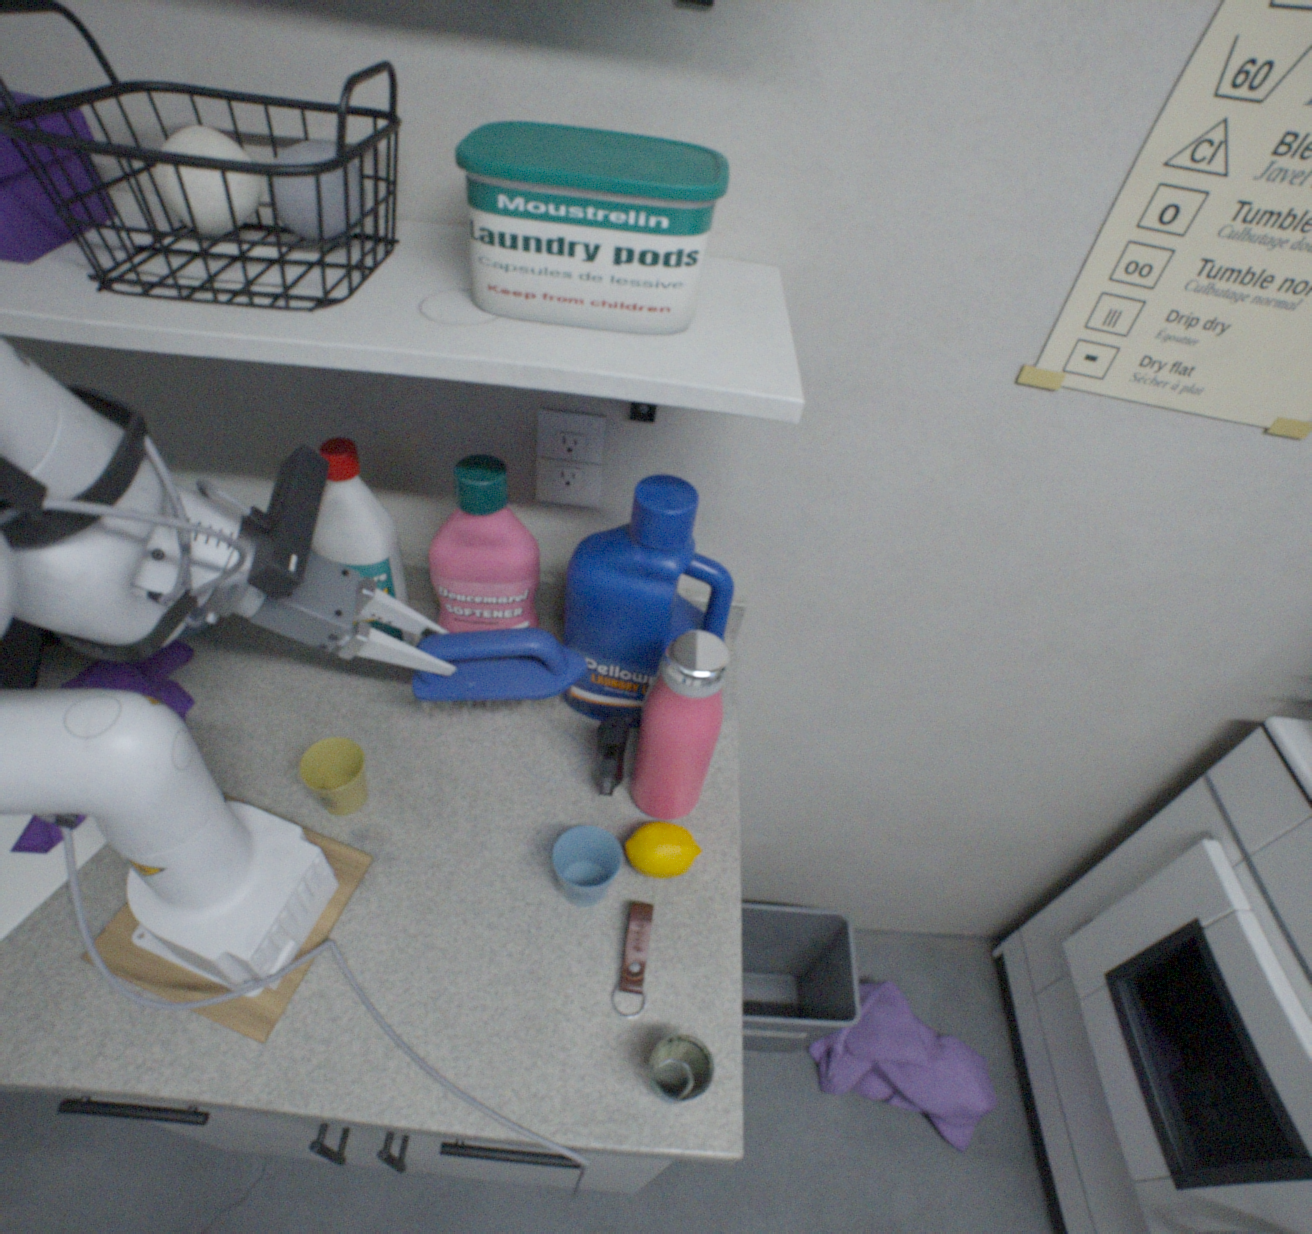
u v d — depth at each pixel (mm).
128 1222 1113
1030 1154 1339
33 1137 1169
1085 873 1409
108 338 438
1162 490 758
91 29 512
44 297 444
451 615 775
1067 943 1281
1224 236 569
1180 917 1026
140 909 536
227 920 541
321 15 497
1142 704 1021
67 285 458
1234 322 619
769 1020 1189
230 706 773
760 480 786
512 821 730
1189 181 542
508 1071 574
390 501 828
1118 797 1202
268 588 478
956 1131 1320
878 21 486
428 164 569
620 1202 1218
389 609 629
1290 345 630
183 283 478
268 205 594
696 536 846
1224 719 1037
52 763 403
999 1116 1381
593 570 684
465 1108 550
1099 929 1201
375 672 831
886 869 1415
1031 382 677
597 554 687
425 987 610
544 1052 588
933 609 908
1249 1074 1256
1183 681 980
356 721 783
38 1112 1191
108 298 452
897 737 1101
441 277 523
